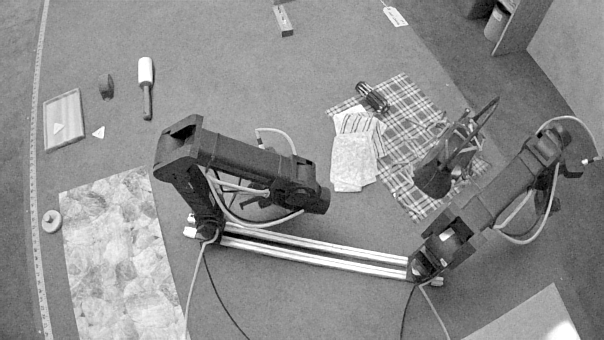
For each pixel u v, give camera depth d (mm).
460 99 1335
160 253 1022
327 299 990
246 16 1488
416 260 962
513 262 1051
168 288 977
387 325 961
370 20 1509
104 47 1392
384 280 1020
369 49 1426
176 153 661
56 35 1432
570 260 1982
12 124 2264
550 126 720
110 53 1376
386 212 1115
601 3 1990
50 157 1147
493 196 624
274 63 1368
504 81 2627
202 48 1394
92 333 897
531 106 2531
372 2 1569
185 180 753
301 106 1281
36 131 1194
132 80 1311
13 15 2846
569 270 1951
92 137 1191
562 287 1012
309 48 1412
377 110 1248
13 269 1798
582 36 2234
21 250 1857
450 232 660
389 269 1014
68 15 1497
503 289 1011
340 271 1028
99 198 1087
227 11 1500
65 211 1059
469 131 1107
